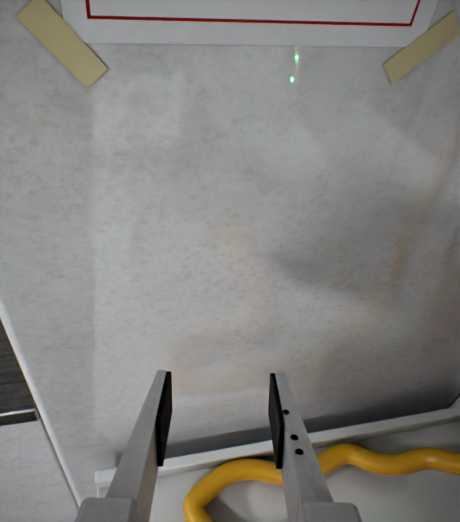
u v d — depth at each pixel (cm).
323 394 59.2
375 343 52.8
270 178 32.9
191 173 31.2
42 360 42.2
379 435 61.4
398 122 31.8
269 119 29.6
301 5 24.9
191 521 50.6
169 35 24.7
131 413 52.4
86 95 26.1
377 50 27.8
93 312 39.1
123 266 36.0
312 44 26.6
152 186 31.3
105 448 57.2
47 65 24.5
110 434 54.9
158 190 31.6
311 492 12.7
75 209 31.3
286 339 48.3
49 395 46.5
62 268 34.8
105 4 23.0
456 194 38.1
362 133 31.8
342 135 31.6
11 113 25.9
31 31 23.1
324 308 45.7
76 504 84.0
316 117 30.2
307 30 26.0
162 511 53.3
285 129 30.3
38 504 79.6
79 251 34.0
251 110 28.8
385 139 32.6
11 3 22.2
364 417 67.4
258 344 47.8
